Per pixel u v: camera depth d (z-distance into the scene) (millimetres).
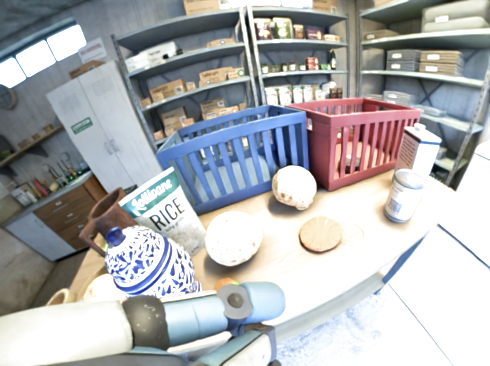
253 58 1600
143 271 162
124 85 973
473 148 1072
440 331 639
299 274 298
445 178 1312
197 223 345
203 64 1441
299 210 435
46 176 1129
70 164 1260
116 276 143
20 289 721
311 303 252
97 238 426
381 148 456
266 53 1609
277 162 650
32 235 932
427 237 1187
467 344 522
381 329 760
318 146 442
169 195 274
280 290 63
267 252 346
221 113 1509
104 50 881
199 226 352
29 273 871
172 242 233
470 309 660
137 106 1107
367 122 380
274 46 1397
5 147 671
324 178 473
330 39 1375
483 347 471
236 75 1390
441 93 1185
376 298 918
